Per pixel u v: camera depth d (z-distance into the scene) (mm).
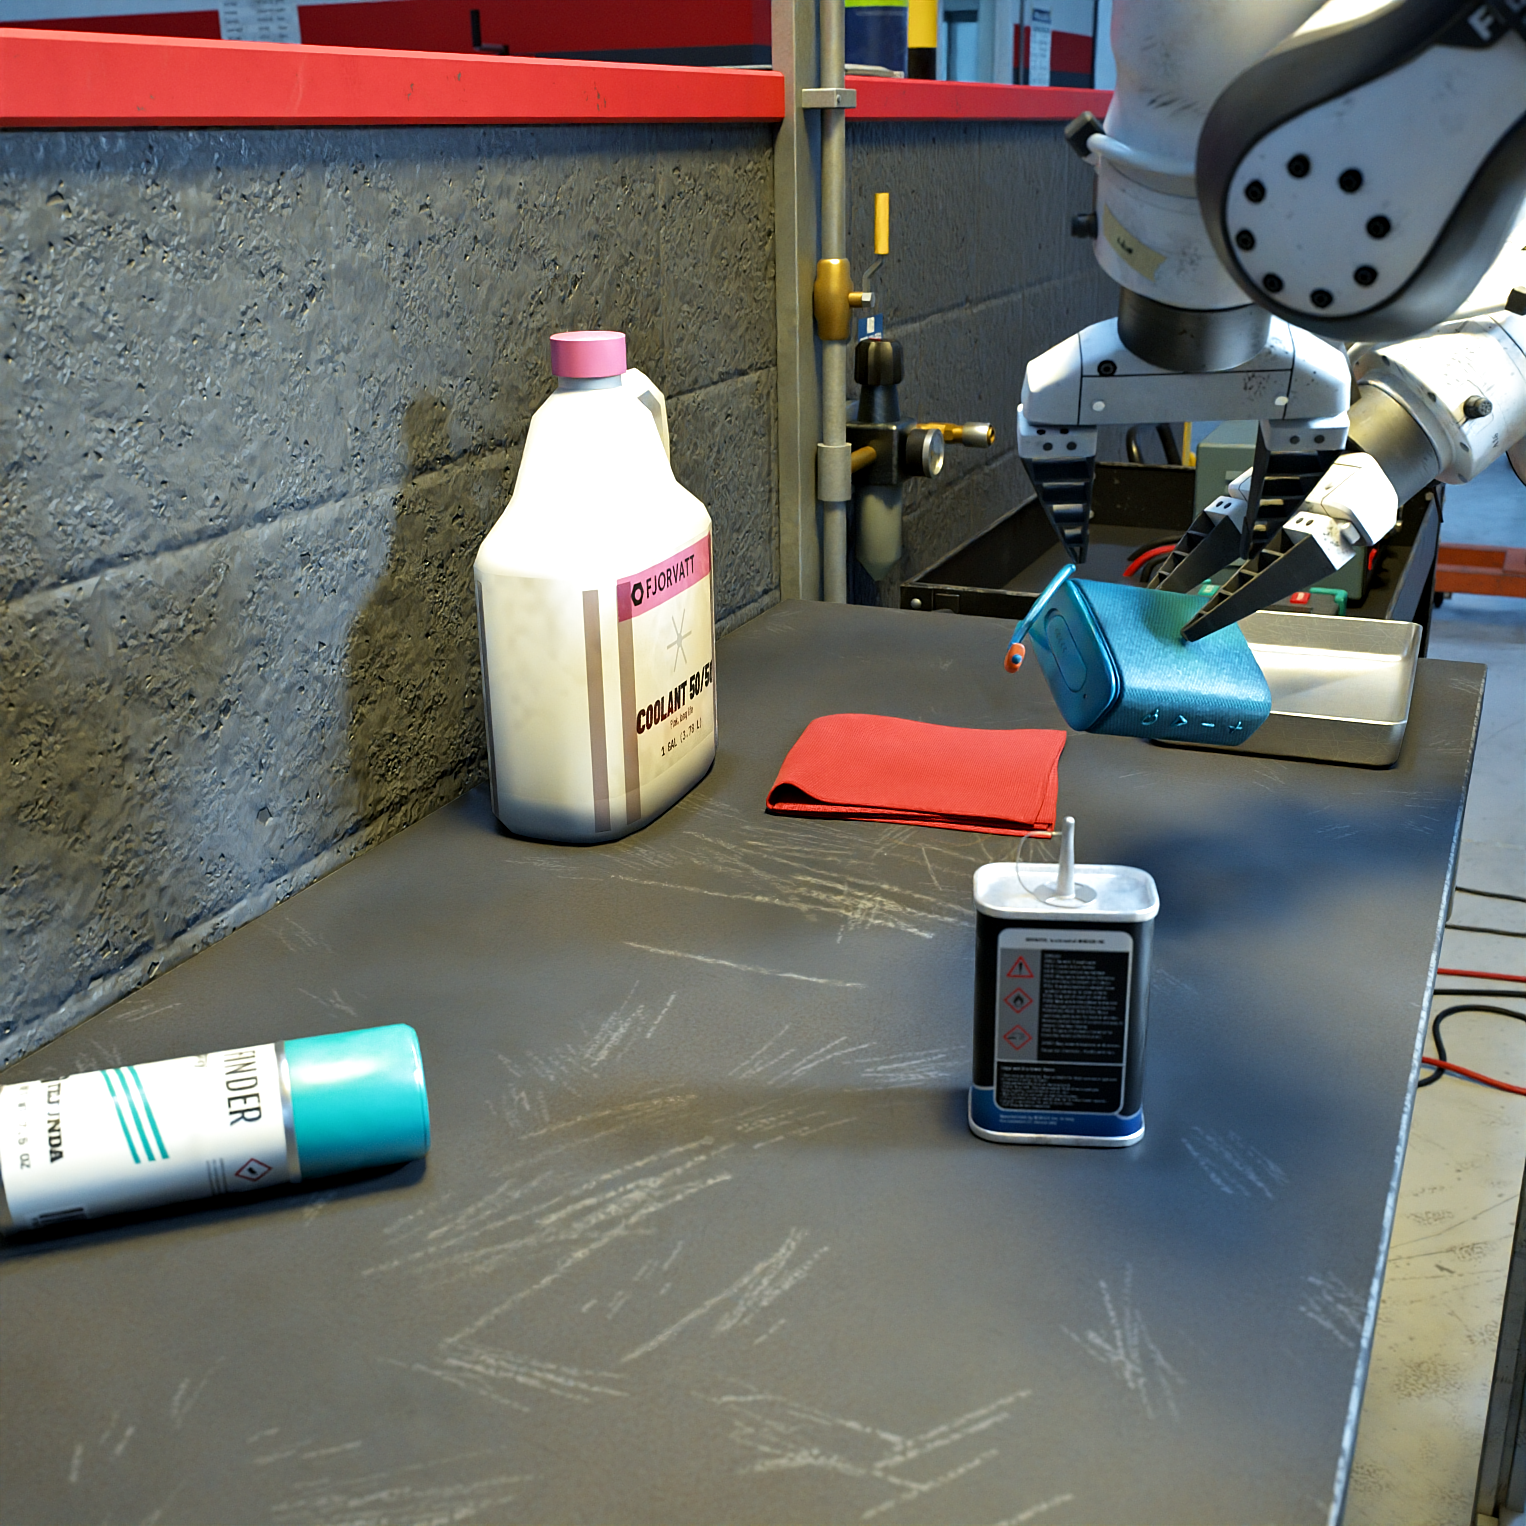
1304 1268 650
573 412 1023
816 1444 567
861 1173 714
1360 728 1138
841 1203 694
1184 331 701
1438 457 868
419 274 1059
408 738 1108
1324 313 547
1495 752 3806
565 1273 655
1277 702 1272
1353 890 968
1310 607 1812
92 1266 664
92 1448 571
